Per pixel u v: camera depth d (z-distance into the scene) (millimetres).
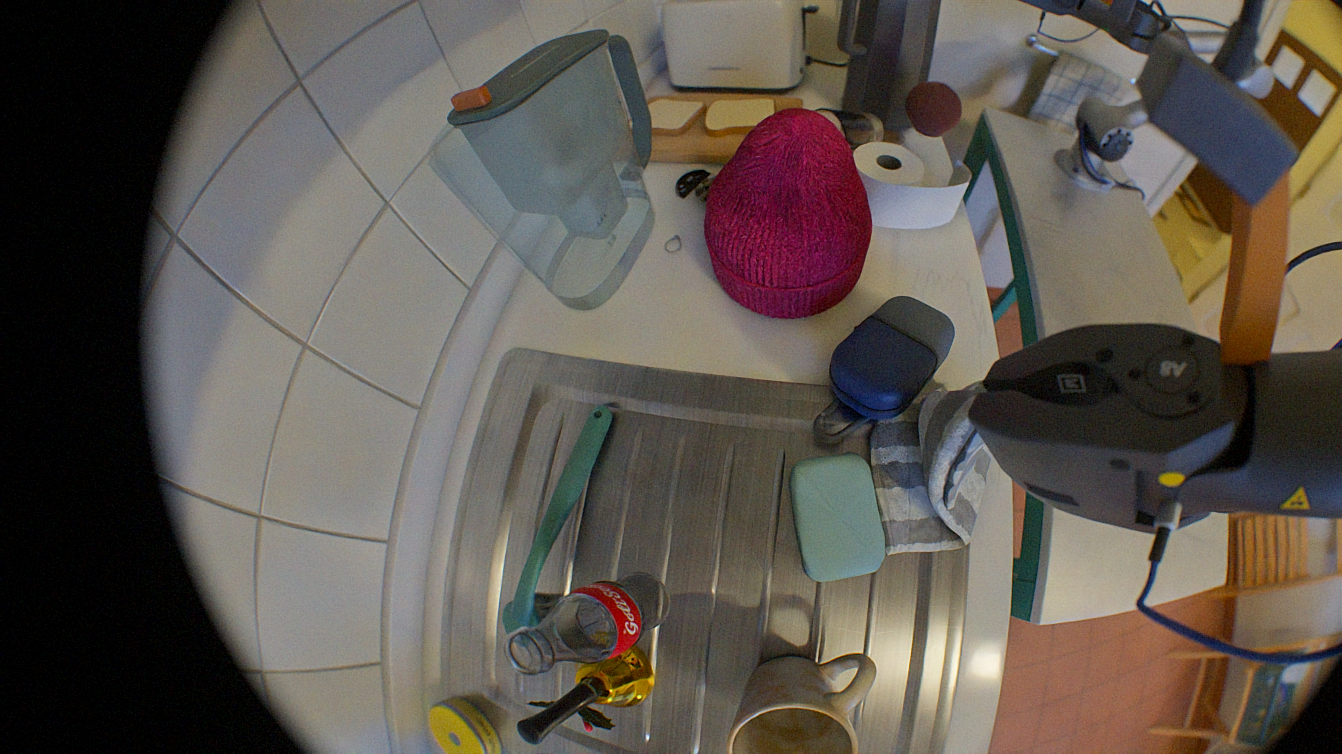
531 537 264
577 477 280
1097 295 375
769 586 258
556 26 364
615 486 298
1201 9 291
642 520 284
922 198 397
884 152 414
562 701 134
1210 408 69
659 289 398
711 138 511
